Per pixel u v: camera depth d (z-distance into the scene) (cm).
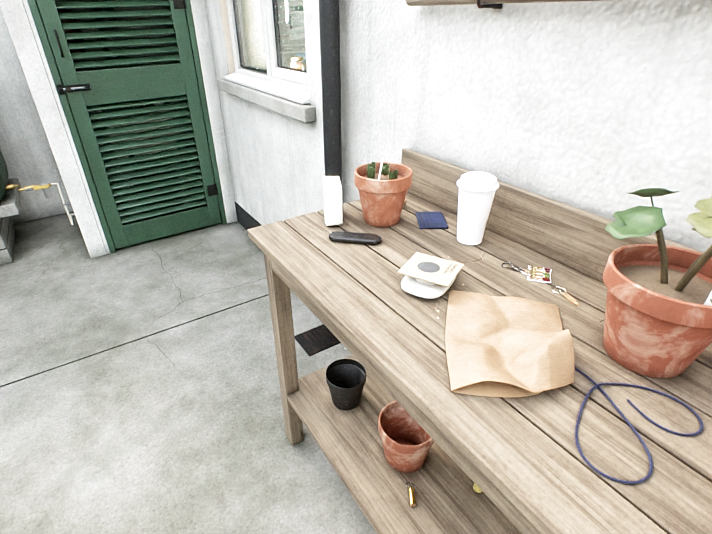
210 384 183.8
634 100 78.6
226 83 245.4
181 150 284.4
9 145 310.0
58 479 148.1
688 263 70.0
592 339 75.9
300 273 97.4
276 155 227.0
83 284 255.0
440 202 126.0
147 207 288.4
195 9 252.5
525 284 91.2
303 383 147.6
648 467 55.0
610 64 80.3
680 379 67.4
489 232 112.1
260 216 277.5
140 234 292.0
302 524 132.9
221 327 216.6
